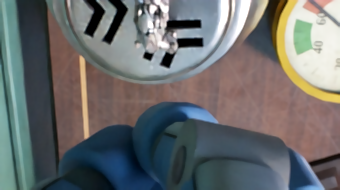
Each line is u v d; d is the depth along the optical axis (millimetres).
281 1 385
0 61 414
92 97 448
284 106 444
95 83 443
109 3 296
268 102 444
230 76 435
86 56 327
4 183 430
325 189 467
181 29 300
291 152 212
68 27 306
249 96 442
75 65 437
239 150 131
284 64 395
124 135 192
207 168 124
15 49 424
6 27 403
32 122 504
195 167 127
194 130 131
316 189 201
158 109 180
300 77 400
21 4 459
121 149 187
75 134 463
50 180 171
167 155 150
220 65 432
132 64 310
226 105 446
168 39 285
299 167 206
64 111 454
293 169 205
